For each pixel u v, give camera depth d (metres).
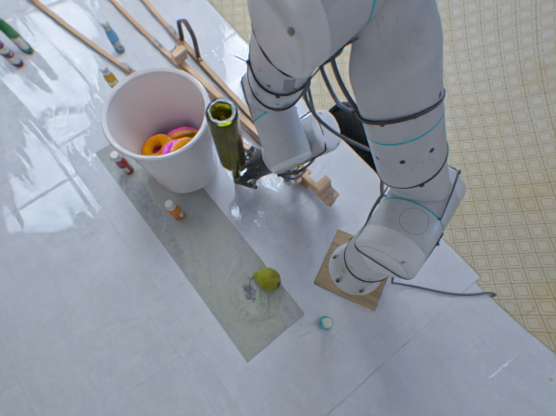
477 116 1.921
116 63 1.153
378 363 0.876
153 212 1.014
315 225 0.989
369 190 1.016
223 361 0.889
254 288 0.940
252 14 0.325
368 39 0.355
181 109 0.968
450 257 0.951
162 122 1.003
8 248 0.996
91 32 1.212
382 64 0.356
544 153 1.841
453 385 0.859
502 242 1.712
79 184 1.048
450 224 1.747
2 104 1.133
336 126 0.754
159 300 0.939
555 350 1.571
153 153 0.982
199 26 1.214
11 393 0.888
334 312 0.917
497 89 1.963
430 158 0.450
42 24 1.216
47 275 0.970
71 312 0.938
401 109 0.384
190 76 0.830
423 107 0.386
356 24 0.317
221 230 0.992
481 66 2.010
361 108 0.417
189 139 0.894
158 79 0.866
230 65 1.162
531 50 2.015
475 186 1.802
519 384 0.858
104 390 0.879
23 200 1.039
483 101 1.946
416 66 0.349
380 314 0.912
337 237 0.966
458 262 0.946
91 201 1.031
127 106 0.878
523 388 0.856
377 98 0.381
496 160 1.841
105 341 0.913
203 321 0.920
